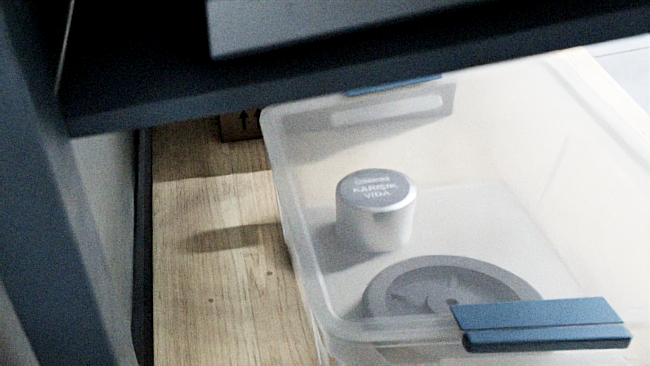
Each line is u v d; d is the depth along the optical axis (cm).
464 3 26.5
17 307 33.3
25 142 26.2
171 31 33.6
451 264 74.2
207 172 103.2
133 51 33.3
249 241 90.5
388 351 70.4
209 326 82.2
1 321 40.4
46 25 33.4
